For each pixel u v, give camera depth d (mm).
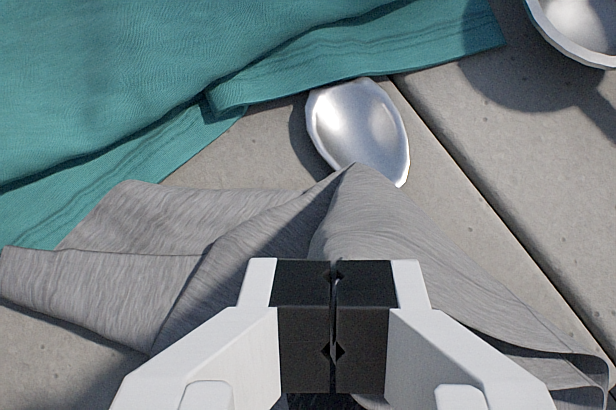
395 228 142
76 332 218
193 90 221
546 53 253
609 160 239
